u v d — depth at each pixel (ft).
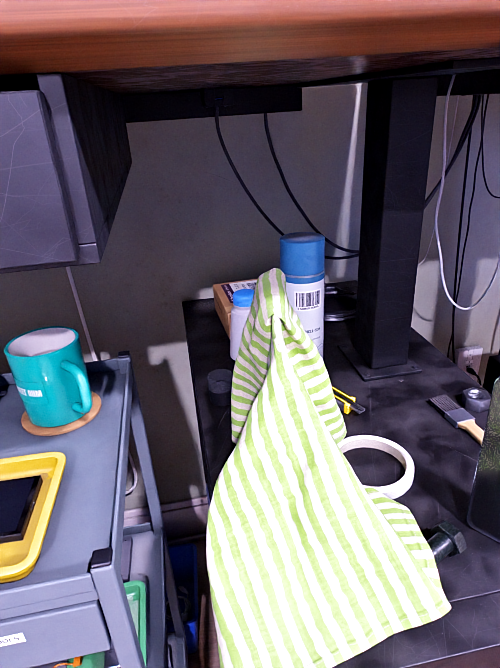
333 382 2.246
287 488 1.292
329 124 3.150
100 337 3.516
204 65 0.815
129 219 3.183
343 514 1.236
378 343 2.231
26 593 1.181
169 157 3.059
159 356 3.674
